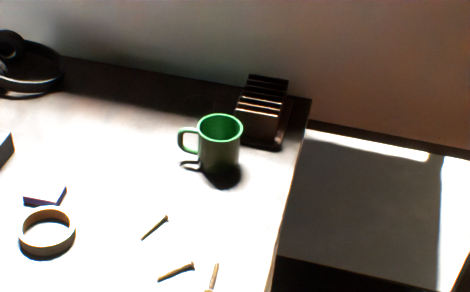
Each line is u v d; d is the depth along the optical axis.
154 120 1.363
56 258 1.092
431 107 1.426
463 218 2.108
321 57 1.412
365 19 1.328
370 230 2.051
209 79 1.524
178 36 1.466
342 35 1.365
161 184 1.229
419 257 1.982
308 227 2.048
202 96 1.429
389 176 2.233
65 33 1.538
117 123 1.350
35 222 1.147
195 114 1.383
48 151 1.279
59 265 1.082
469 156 1.507
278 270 2.207
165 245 1.123
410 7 1.288
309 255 1.967
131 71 1.483
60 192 1.177
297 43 1.403
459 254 1.998
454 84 1.376
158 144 1.309
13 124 1.332
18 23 1.553
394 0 1.287
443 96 1.401
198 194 1.215
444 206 2.142
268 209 1.196
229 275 1.084
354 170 2.246
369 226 2.063
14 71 1.462
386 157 2.302
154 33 1.477
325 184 2.190
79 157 1.271
